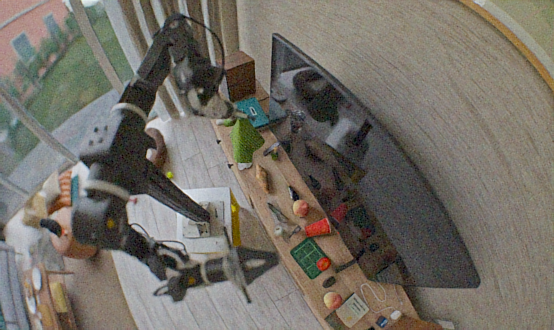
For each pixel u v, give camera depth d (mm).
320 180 736
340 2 515
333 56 714
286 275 1194
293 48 506
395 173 365
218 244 858
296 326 997
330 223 861
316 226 794
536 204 149
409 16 341
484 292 303
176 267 343
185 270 302
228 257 342
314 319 1027
